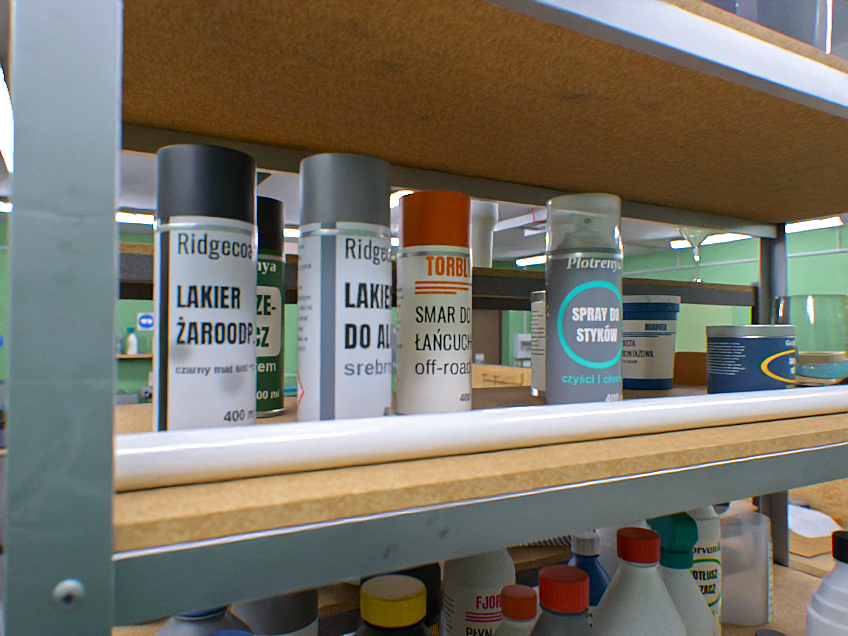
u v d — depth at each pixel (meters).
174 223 0.392
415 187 0.790
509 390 0.811
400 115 0.601
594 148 0.705
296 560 0.271
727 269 5.984
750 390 0.647
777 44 0.457
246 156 0.412
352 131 0.649
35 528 0.220
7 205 4.157
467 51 0.464
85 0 0.229
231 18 0.417
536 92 0.542
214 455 0.298
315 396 0.410
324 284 0.408
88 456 0.228
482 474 0.325
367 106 0.578
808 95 0.475
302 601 0.588
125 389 5.572
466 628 0.683
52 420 0.223
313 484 0.301
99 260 0.231
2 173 3.502
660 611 0.552
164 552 0.245
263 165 0.695
